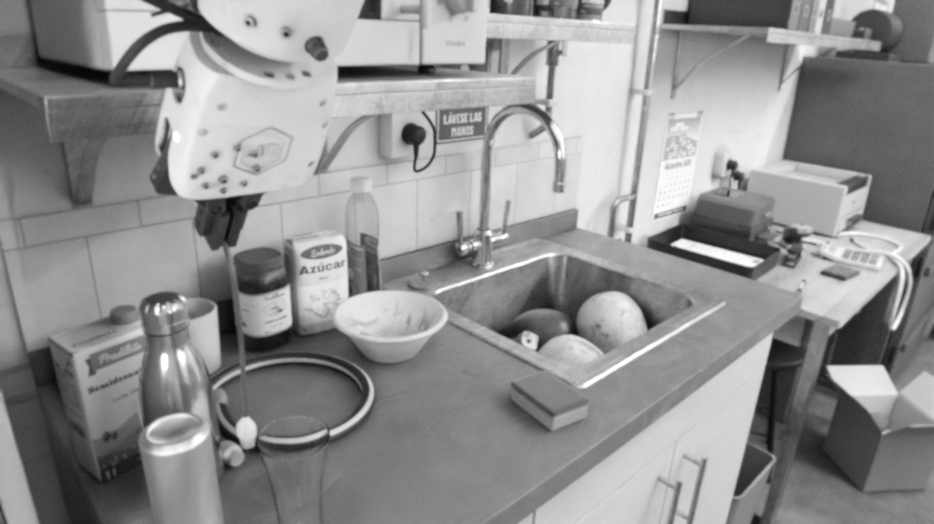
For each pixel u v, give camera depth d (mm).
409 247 1265
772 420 1994
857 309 1598
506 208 1352
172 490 504
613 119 1657
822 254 1930
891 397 2146
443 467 719
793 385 2301
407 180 1212
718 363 1001
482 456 741
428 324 991
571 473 744
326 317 1023
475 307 1293
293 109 377
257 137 378
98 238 851
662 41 1720
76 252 836
